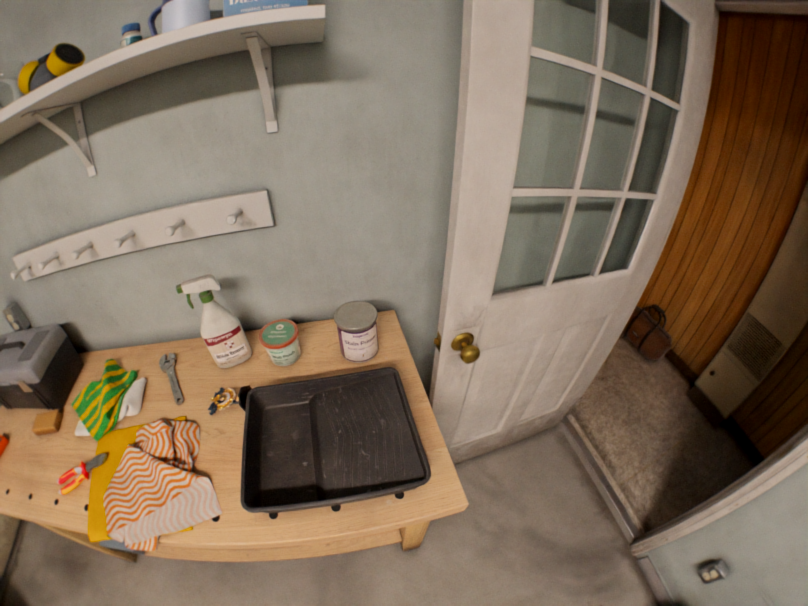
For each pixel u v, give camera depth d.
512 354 0.910
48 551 0.571
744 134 0.985
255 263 0.753
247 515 0.444
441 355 0.798
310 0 0.429
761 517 0.384
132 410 0.564
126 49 0.246
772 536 0.325
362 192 0.721
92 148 0.443
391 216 0.780
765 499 0.393
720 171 1.238
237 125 0.548
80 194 0.486
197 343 0.797
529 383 1.066
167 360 0.715
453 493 0.506
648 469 1.221
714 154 1.244
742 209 1.148
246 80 0.498
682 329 1.734
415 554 1.017
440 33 0.531
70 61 0.222
